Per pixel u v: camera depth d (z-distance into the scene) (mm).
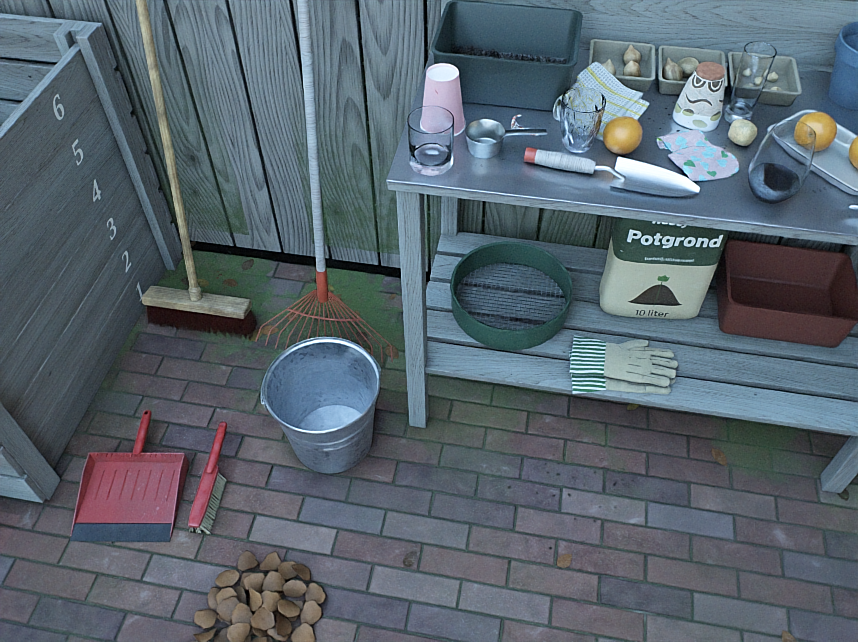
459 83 1425
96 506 1919
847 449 1824
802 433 2045
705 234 1730
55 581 1803
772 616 1740
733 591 1777
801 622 1731
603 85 1543
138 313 2311
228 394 2137
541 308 1989
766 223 1316
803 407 1790
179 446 2034
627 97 1534
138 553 1846
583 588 1784
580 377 1840
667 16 1605
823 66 1619
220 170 2210
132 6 1854
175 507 1898
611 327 1947
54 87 1785
